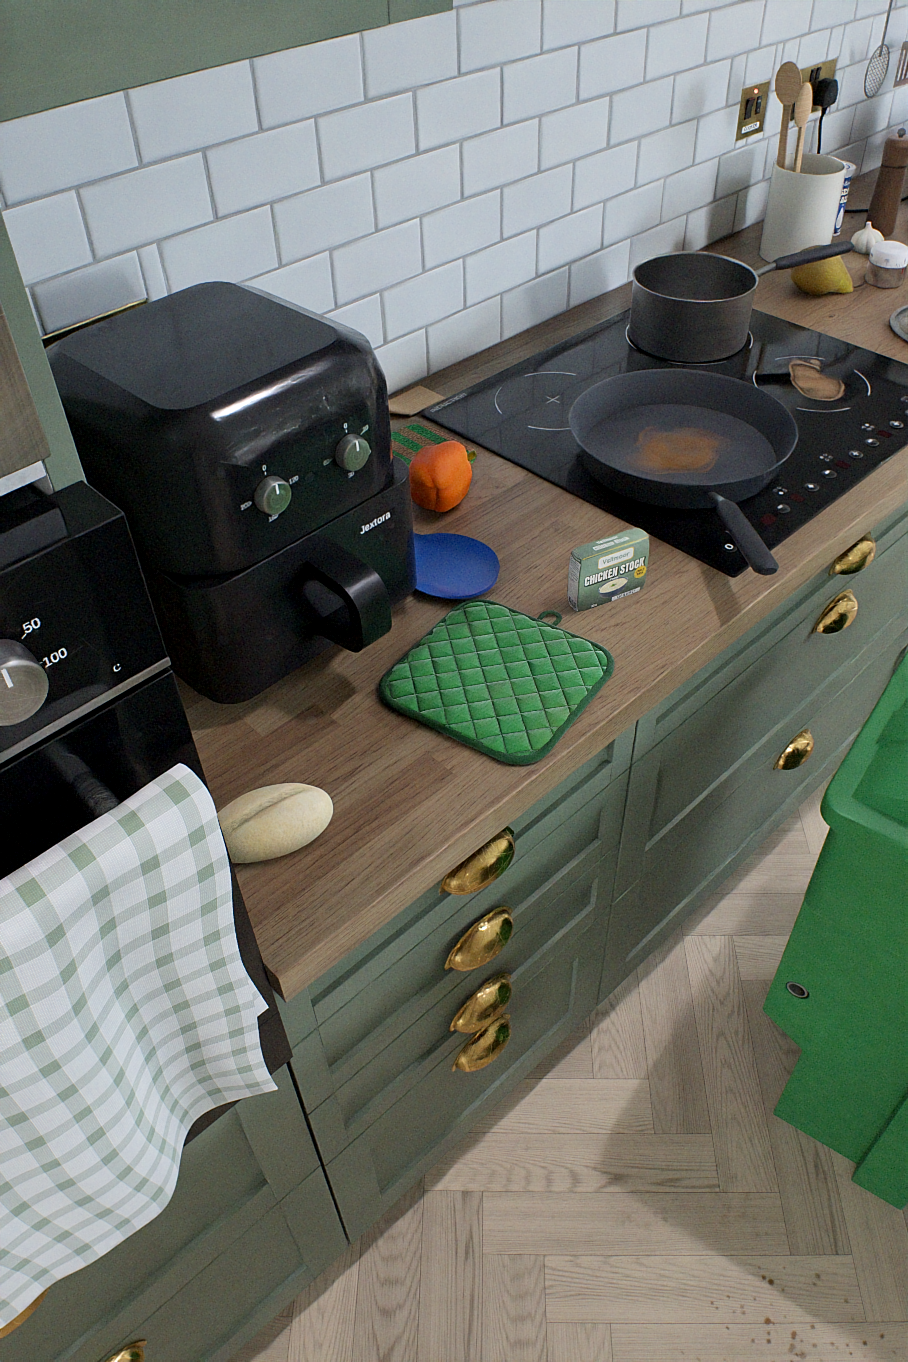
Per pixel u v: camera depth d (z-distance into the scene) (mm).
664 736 1204
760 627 1271
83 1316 939
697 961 1796
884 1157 1422
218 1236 1038
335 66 1124
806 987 1347
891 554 1482
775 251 1722
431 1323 1400
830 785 1092
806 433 1327
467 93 1270
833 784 1092
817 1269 1429
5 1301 644
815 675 1538
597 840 1234
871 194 1980
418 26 1171
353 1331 1395
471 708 978
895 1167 1420
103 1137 616
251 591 905
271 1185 1066
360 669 1039
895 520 1441
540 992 1354
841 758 1892
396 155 1244
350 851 876
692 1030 1703
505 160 1372
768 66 1667
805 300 1632
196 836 552
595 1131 1587
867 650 1647
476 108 1292
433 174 1299
